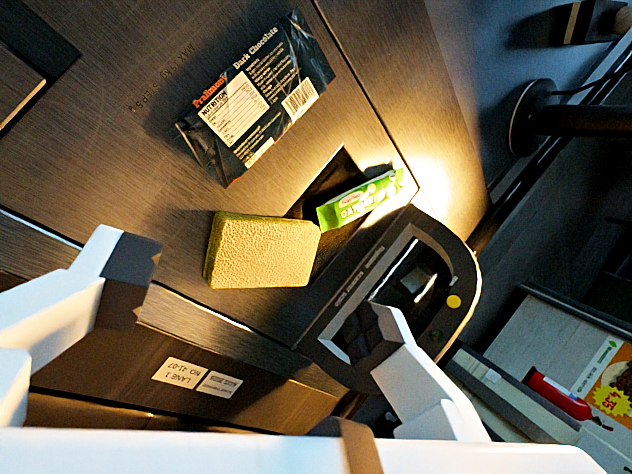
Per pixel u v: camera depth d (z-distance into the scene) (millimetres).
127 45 203
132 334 277
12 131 190
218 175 259
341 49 284
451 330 349
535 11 420
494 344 2895
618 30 458
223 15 225
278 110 261
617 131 408
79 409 277
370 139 338
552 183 2617
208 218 275
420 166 397
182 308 293
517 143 491
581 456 83
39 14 179
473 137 448
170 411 330
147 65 213
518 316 2903
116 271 62
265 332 360
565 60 503
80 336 65
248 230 274
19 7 199
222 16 225
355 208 339
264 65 242
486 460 64
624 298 4308
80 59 194
